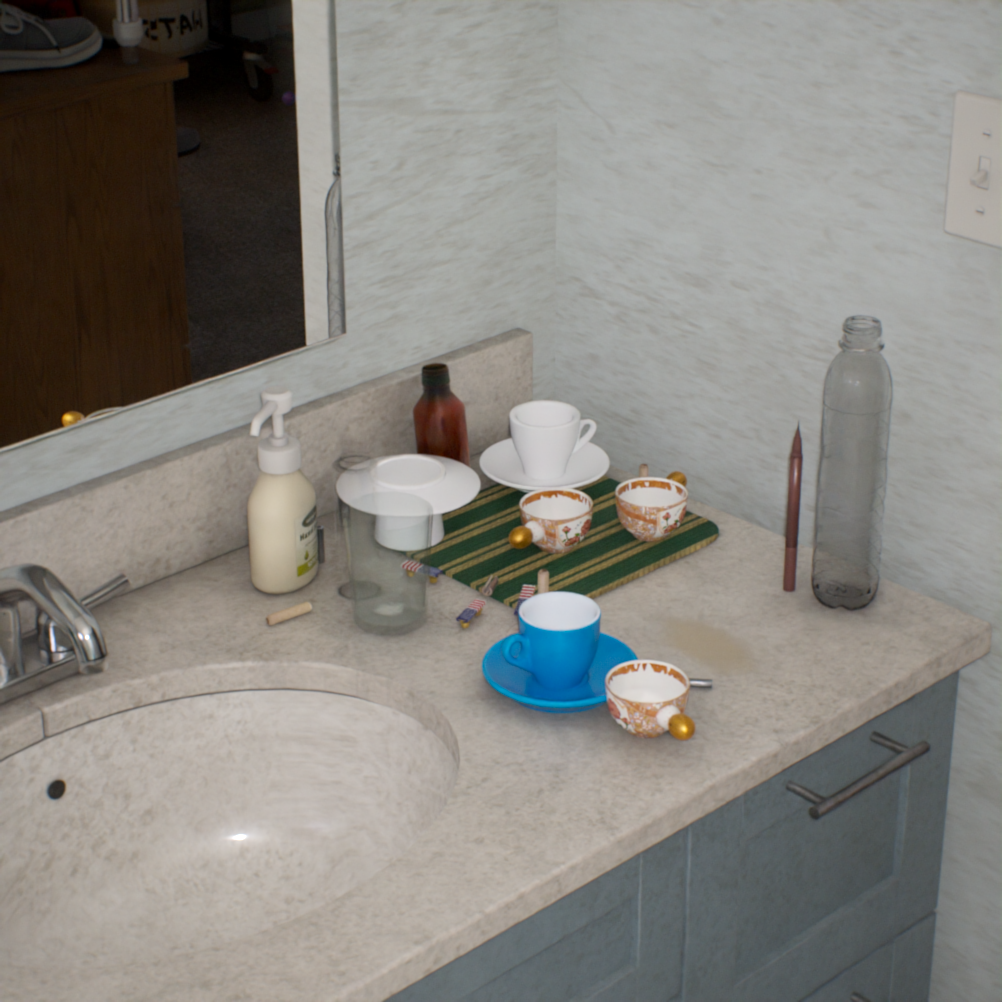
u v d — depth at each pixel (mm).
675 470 2128
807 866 1807
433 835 1579
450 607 1870
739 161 1958
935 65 1783
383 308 2024
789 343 1979
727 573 1922
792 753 1695
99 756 1771
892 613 1859
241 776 1820
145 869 1798
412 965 1465
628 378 2136
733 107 1944
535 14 2041
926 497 1920
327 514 2023
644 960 1675
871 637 1824
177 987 1431
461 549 1953
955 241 1820
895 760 1758
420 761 1764
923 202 1831
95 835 1780
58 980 1438
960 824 2003
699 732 1698
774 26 1886
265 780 1822
